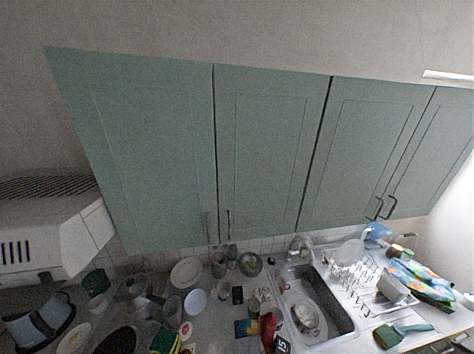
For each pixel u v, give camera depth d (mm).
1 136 535
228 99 341
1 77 476
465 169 1077
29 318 566
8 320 547
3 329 653
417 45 695
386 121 451
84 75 277
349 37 626
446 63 761
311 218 561
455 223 1134
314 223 578
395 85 409
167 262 931
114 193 378
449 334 687
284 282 990
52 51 257
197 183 410
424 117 473
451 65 772
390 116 446
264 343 644
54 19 449
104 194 374
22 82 490
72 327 681
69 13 450
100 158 339
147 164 365
